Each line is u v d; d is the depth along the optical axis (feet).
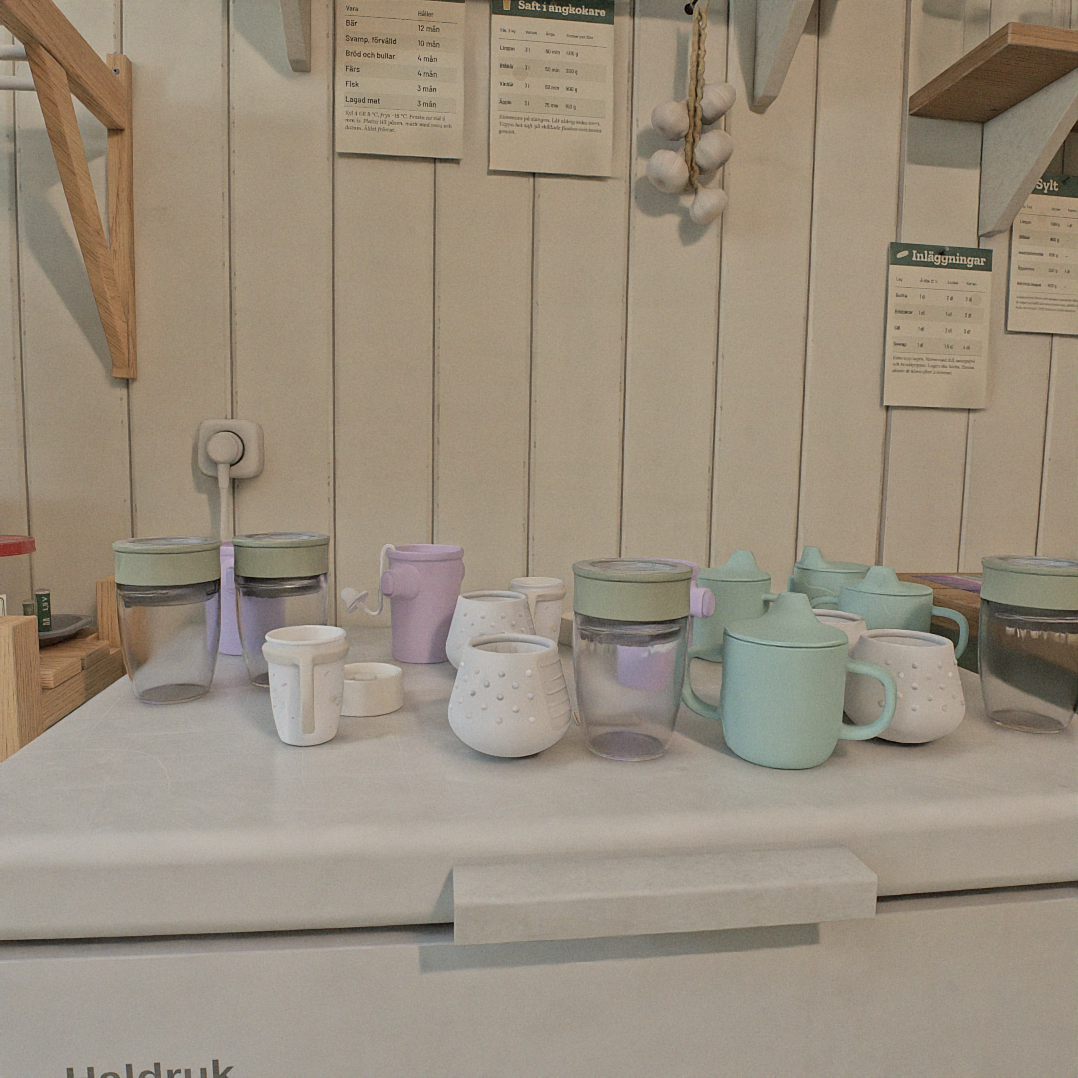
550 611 2.523
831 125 3.265
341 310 3.104
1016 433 3.517
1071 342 3.504
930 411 3.457
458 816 1.411
